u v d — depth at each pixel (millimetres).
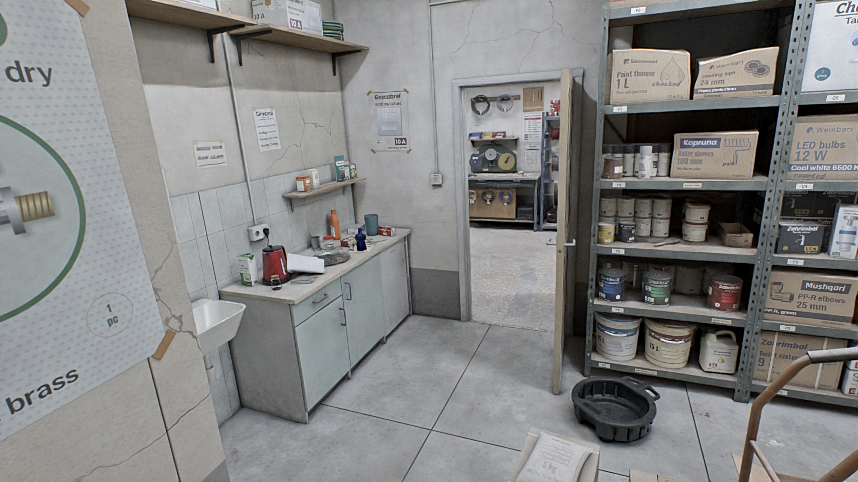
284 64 3124
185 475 821
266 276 2699
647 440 2436
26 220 574
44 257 595
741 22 2722
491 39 3222
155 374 755
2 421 563
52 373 611
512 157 6828
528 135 6863
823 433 2418
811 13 2096
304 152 3379
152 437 756
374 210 4001
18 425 578
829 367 2515
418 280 4028
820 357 1127
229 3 2656
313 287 2636
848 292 2354
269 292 2595
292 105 3225
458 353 3428
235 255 2792
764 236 2415
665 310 2731
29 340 584
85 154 635
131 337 711
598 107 2550
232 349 2792
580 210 3315
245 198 2843
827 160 2259
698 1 2248
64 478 633
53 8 589
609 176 2657
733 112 2859
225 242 2713
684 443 2401
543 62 3133
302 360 2609
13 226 562
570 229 3371
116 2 664
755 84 2292
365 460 2404
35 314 589
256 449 2530
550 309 4094
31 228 580
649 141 3087
